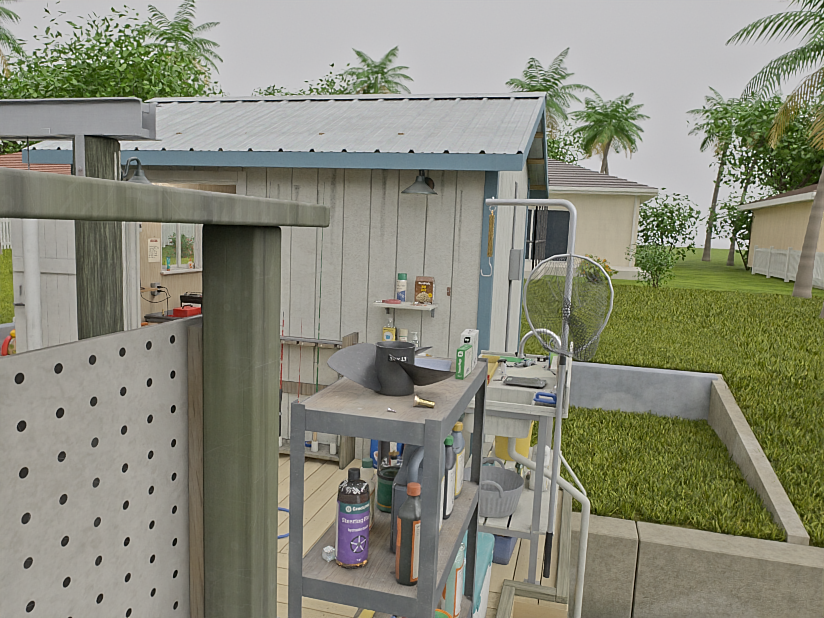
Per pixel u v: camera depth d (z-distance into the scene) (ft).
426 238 14.316
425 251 14.358
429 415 4.636
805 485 14.846
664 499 14.591
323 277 15.078
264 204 1.320
